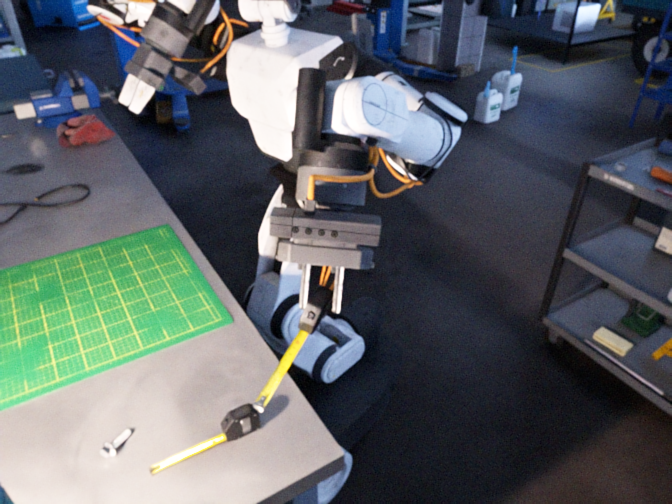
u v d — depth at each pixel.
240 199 3.297
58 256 1.242
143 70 1.009
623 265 1.904
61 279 1.168
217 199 3.297
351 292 2.522
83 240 1.304
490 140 4.091
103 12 1.143
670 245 1.917
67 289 1.138
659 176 1.716
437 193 3.362
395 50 5.951
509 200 3.284
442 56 5.642
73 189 1.531
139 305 1.093
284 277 1.408
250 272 2.657
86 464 0.790
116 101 1.968
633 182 1.634
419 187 3.431
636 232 2.090
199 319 1.057
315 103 0.596
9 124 1.968
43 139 1.847
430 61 5.816
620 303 2.251
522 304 2.448
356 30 1.115
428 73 5.350
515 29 6.430
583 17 6.184
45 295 1.121
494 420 1.906
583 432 1.863
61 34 7.242
